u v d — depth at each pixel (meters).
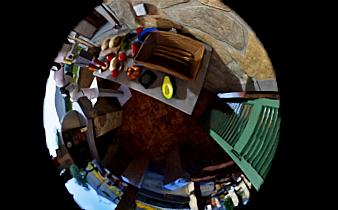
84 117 0.519
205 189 1.797
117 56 0.383
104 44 0.292
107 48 0.355
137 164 1.277
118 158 1.627
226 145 0.420
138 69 0.358
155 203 1.683
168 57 0.324
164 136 1.436
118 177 1.074
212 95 1.120
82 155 0.501
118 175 1.137
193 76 0.274
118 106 1.460
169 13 0.138
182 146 1.423
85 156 0.578
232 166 1.334
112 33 0.306
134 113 1.439
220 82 0.615
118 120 1.363
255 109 0.196
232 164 1.318
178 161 0.934
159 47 0.316
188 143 1.389
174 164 0.961
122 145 1.722
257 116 0.165
